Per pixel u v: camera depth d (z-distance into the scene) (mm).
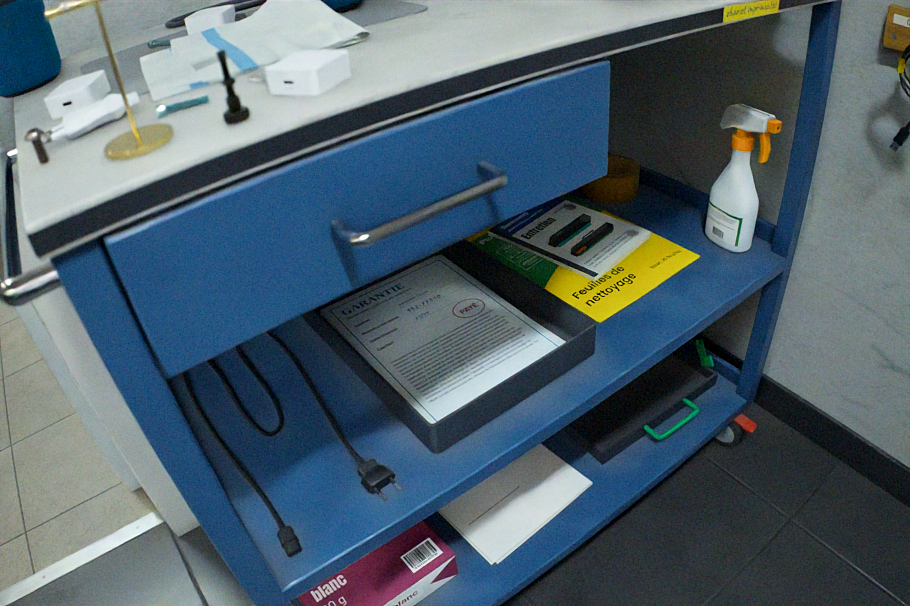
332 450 711
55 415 1415
